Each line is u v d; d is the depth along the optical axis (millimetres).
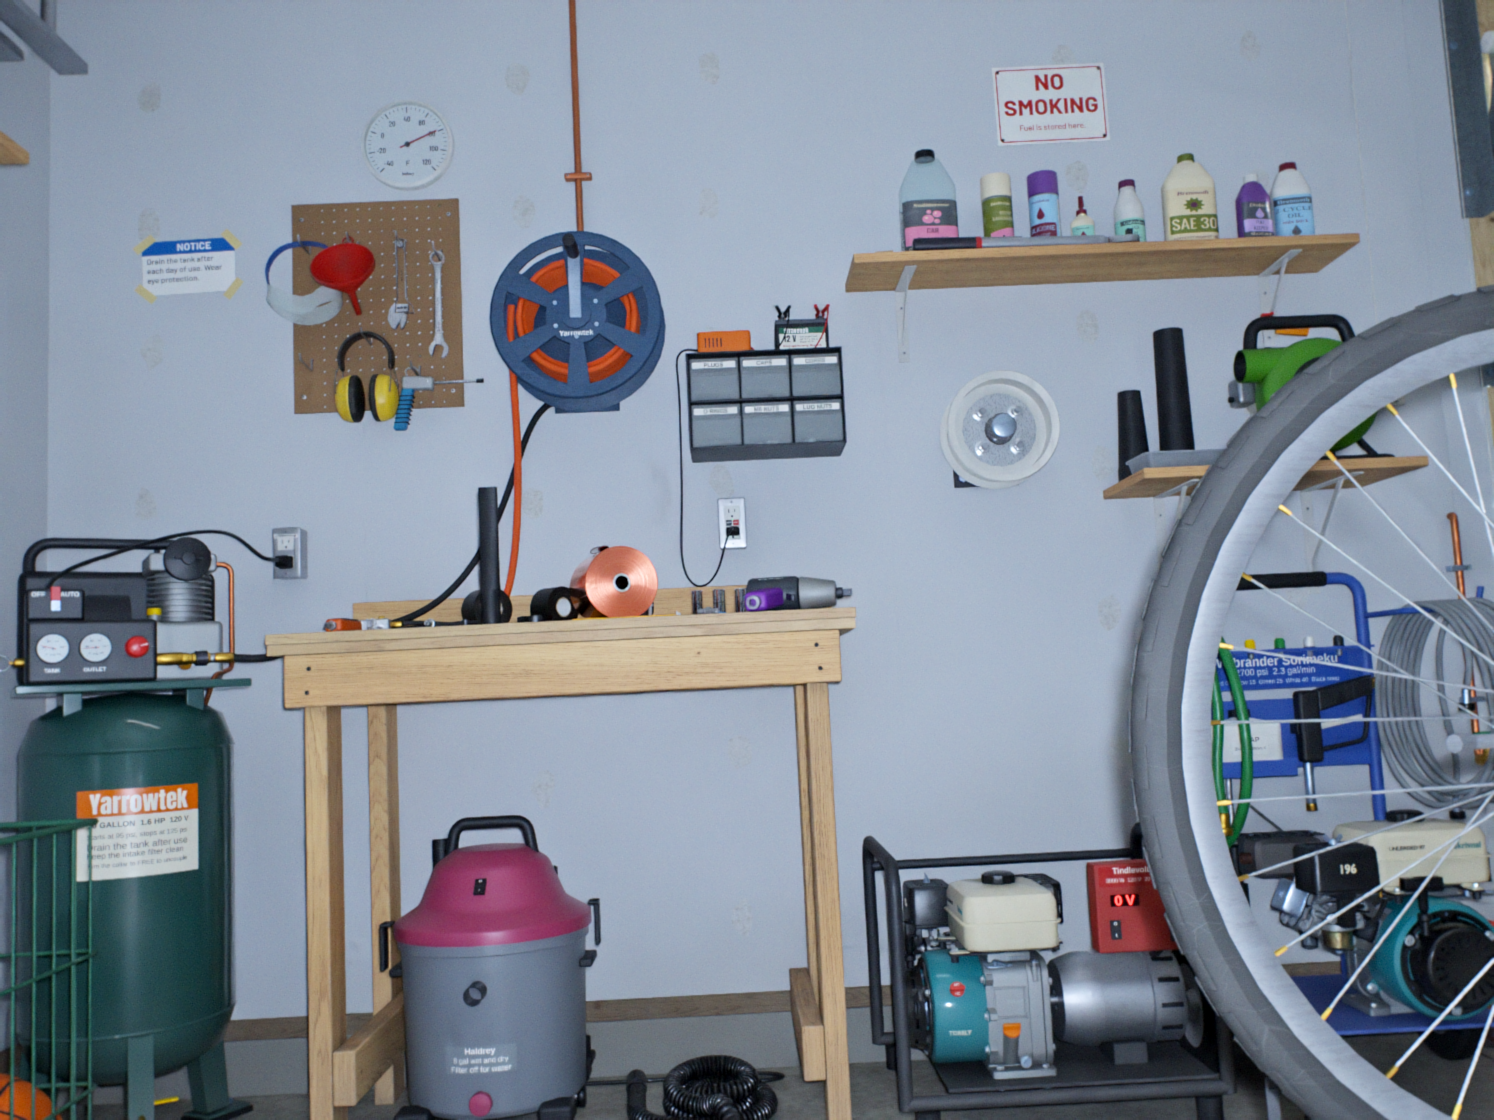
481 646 2191
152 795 2256
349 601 2739
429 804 2700
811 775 2217
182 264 2807
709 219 2838
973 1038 2257
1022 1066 2251
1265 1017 910
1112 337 2826
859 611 2756
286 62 2857
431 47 2867
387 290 2784
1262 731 2538
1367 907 2232
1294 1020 916
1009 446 2628
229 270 2807
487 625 2191
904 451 2791
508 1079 2188
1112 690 2748
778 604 2280
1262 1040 909
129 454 2764
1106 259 2683
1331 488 2784
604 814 2704
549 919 2249
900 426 2797
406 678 2182
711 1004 2656
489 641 2191
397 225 2799
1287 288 2844
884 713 2735
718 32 2881
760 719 2729
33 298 2732
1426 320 963
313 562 2747
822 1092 2468
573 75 2841
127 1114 2183
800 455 2755
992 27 2893
